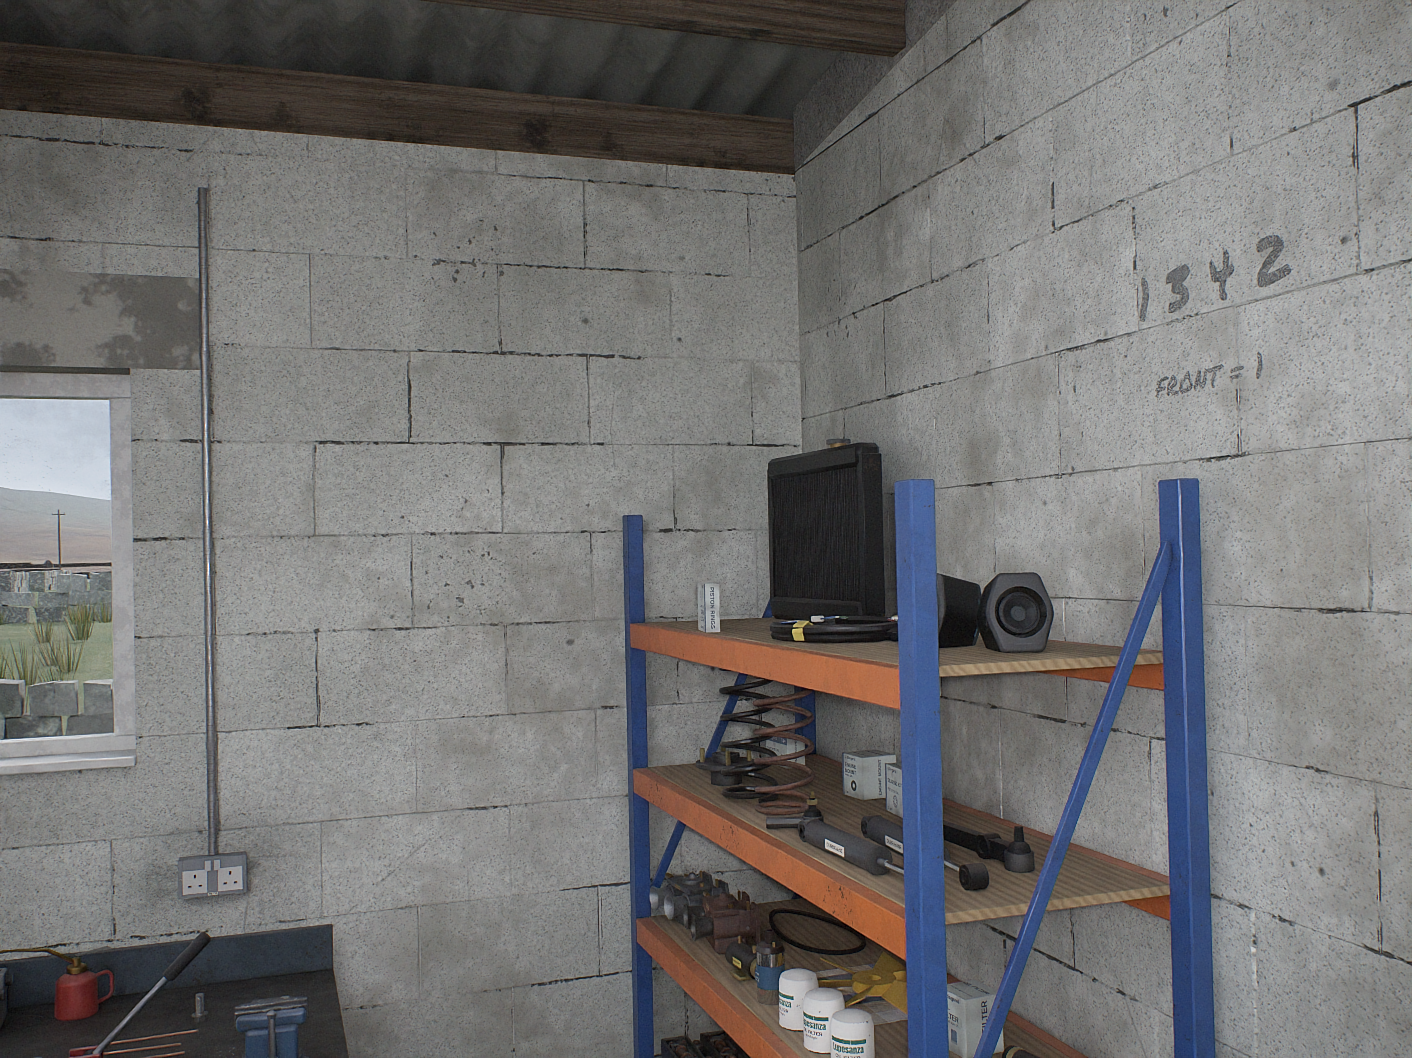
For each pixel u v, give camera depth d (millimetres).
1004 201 2473
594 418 3230
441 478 3099
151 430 2889
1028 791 2427
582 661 3205
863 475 2737
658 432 3285
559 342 3204
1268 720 1844
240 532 2946
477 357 3136
